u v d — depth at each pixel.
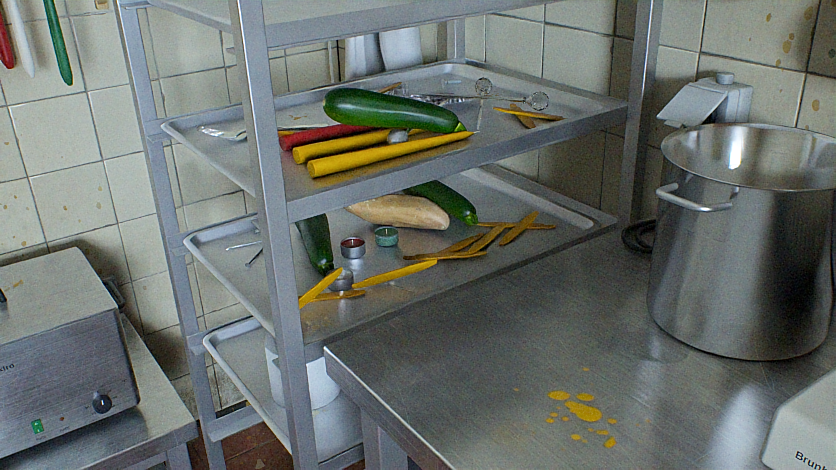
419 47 1.500
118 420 1.415
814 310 0.778
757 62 0.969
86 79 1.560
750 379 0.773
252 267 1.131
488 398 0.762
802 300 0.766
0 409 1.275
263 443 1.962
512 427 0.721
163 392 1.487
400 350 0.843
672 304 0.831
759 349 0.791
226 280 1.063
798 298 0.763
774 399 0.744
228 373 1.184
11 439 1.305
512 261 1.083
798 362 0.796
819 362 0.795
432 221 1.193
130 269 1.761
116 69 1.587
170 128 1.082
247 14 0.696
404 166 0.911
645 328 0.864
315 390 1.109
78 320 1.303
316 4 0.954
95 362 1.344
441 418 0.737
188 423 1.401
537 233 1.199
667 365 0.800
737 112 0.970
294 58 1.812
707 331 0.805
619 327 0.867
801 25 0.908
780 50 0.938
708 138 0.889
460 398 0.763
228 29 0.804
